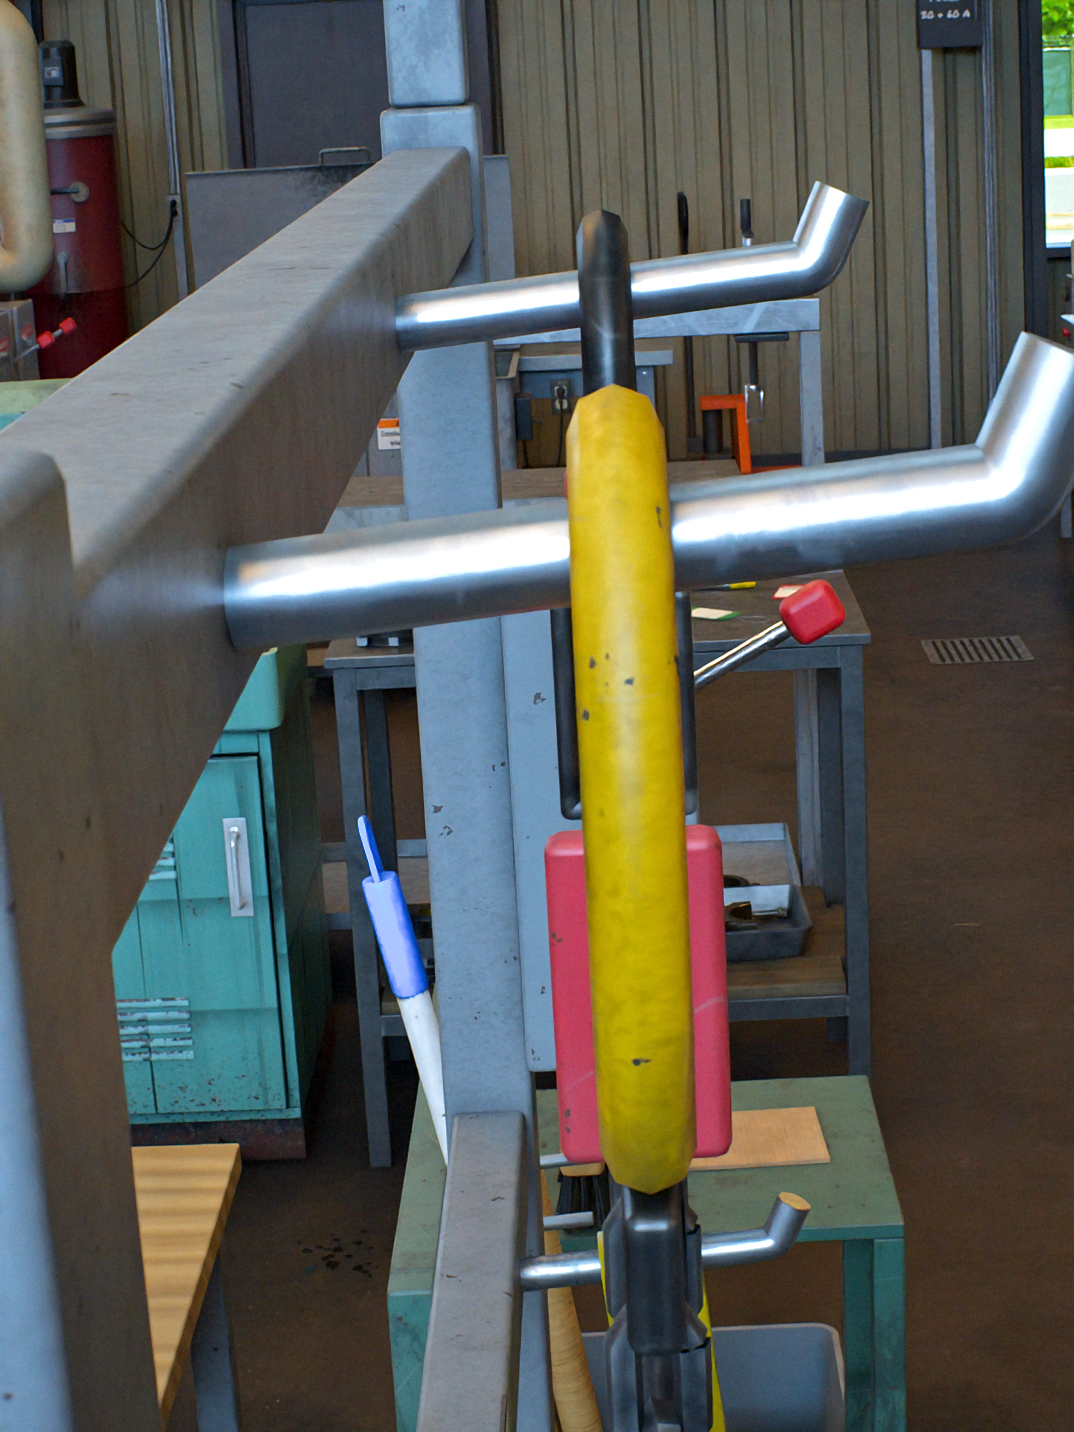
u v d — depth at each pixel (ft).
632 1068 1.363
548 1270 4.392
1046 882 18.934
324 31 34.370
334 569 1.422
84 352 32.227
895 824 20.454
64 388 1.603
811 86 34.689
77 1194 0.901
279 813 14.493
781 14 34.464
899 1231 7.852
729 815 20.908
